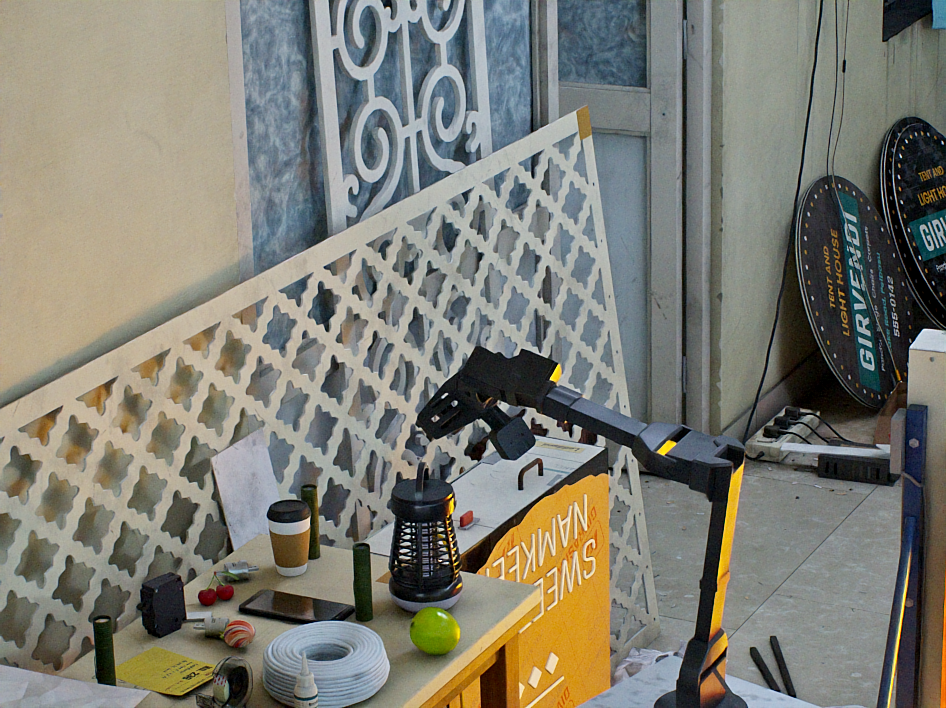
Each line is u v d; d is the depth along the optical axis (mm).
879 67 7320
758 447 6739
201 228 4488
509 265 5297
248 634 3974
